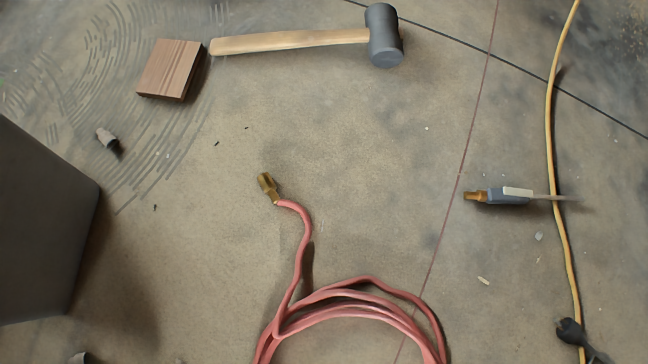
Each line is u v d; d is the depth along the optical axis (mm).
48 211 430
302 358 506
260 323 518
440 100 604
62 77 623
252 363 494
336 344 511
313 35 598
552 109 604
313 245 546
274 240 548
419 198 563
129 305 521
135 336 509
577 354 497
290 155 580
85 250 541
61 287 485
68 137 590
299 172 573
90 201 534
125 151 582
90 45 640
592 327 507
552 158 580
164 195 564
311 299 509
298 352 508
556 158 580
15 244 371
